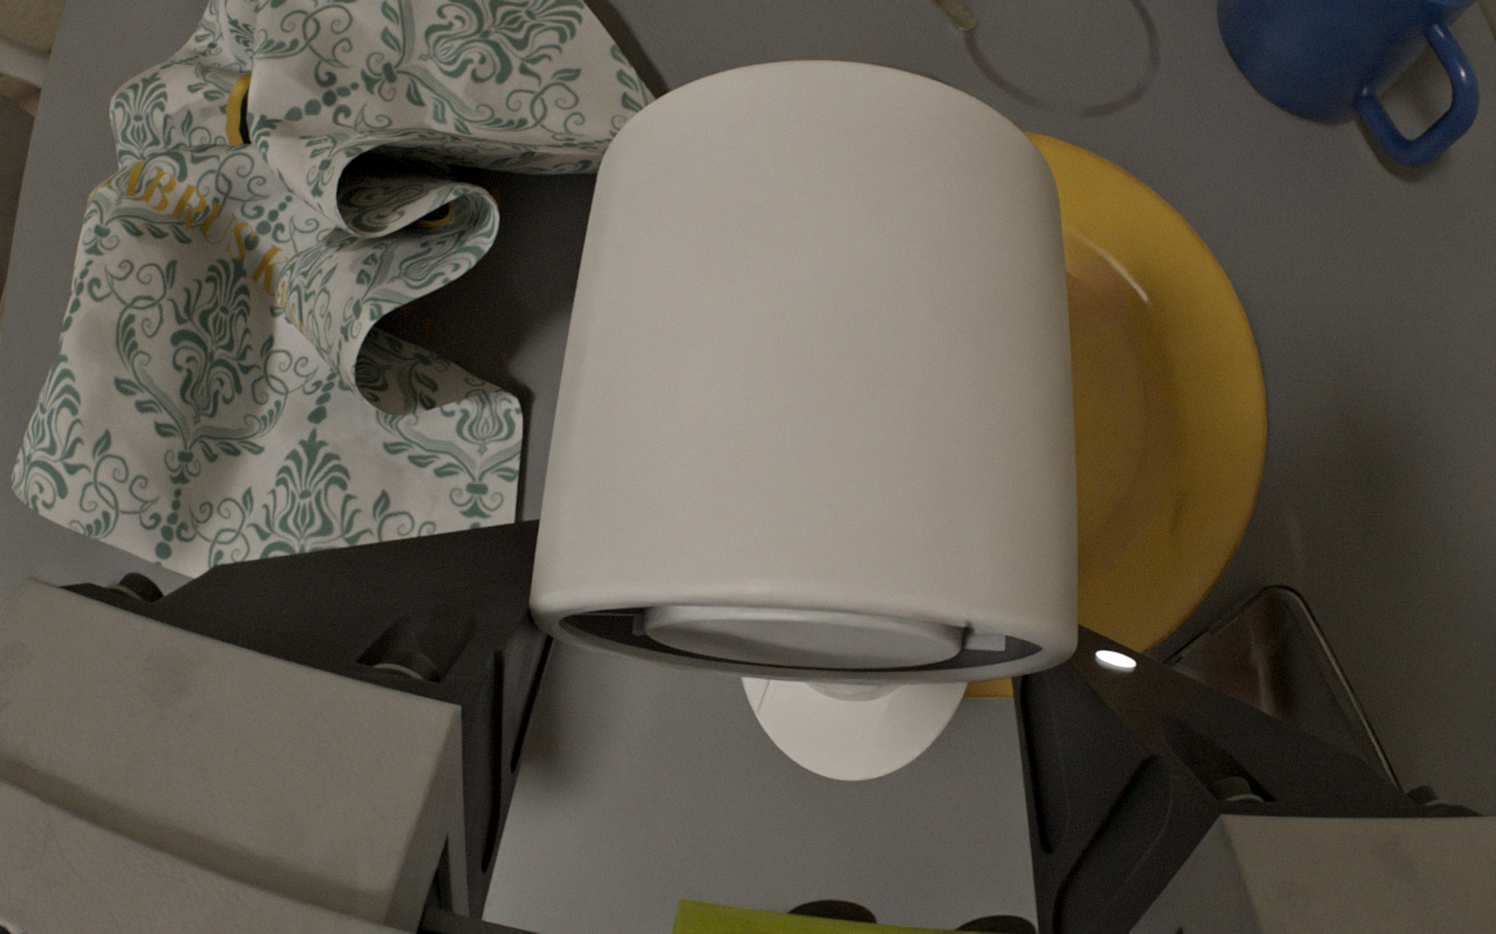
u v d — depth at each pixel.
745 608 0.089
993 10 0.329
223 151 0.288
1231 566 0.292
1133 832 0.088
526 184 0.326
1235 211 0.312
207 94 0.308
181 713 0.059
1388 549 0.289
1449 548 0.288
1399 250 0.306
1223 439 0.284
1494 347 0.298
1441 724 0.277
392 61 0.279
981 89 0.323
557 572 0.088
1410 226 0.308
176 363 0.277
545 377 0.314
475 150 0.255
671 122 0.097
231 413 0.303
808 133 0.090
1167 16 0.326
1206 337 0.290
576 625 0.109
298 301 0.284
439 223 0.307
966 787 0.286
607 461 0.087
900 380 0.082
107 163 0.342
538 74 0.301
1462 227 0.307
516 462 0.305
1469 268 0.304
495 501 0.301
